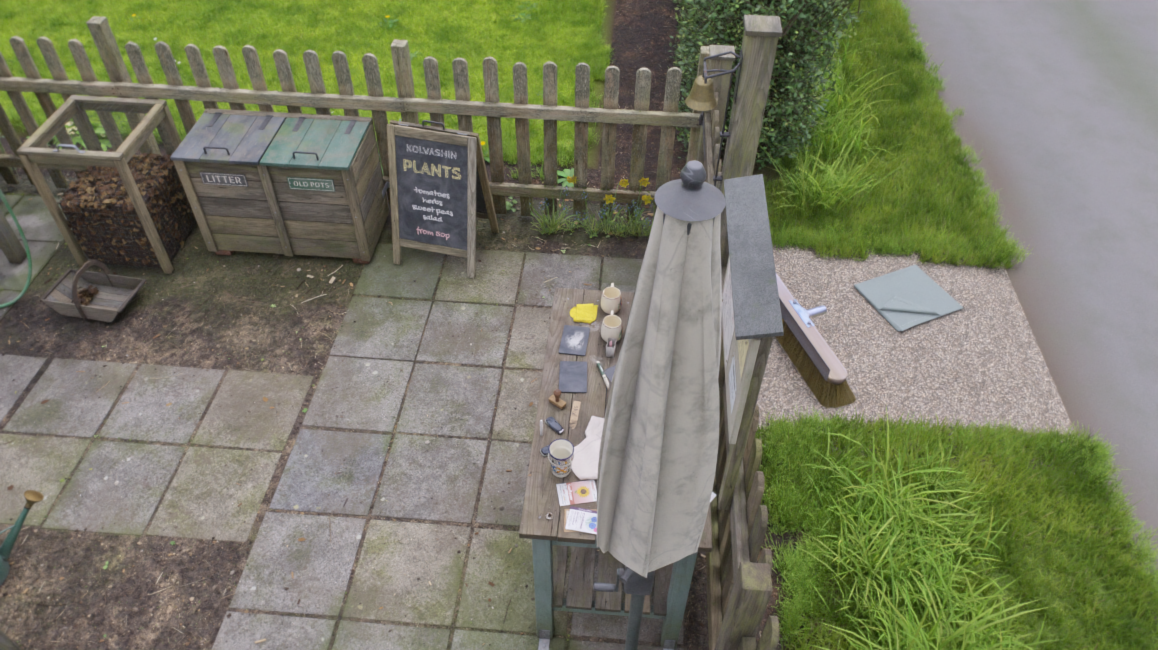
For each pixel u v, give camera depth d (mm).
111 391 4002
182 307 4421
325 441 3813
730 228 2324
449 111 4481
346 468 3709
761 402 4010
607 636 3183
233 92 4501
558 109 4423
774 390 4064
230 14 6795
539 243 4839
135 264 4619
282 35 6572
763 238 2262
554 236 4886
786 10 4415
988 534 3409
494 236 4878
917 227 4924
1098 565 3382
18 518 3299
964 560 3410
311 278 4597
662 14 6943
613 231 4895
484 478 3684
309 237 4562
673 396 1600
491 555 3418
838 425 3879
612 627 3209
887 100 5952
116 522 3500
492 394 4023
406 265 4680
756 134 2926
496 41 6563
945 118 5762
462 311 4425
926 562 3367
